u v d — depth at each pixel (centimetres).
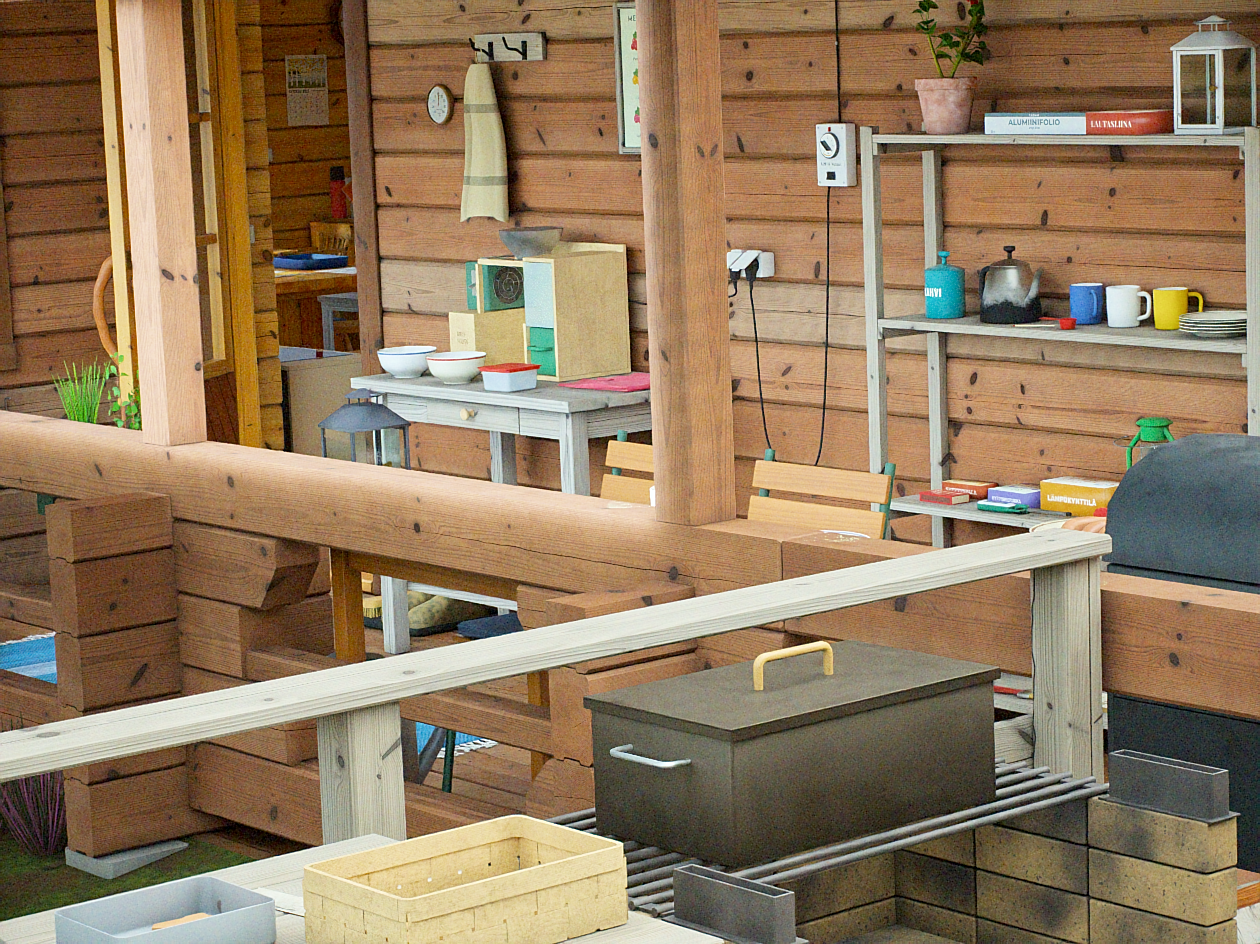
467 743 782.1
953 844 425.4
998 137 731.1
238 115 1044.5
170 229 685.2
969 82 747.7
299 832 666.7
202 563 683.7
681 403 551.7
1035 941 415.5
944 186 780.2
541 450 921.4
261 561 665.0
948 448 790.4
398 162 959.1
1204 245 718.2
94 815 685.6
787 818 377.7
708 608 428.2
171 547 693.1
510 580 598.1
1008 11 756.1
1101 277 743.7
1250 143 673.9
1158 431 719.0
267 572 663.7
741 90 834.0
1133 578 487.4
